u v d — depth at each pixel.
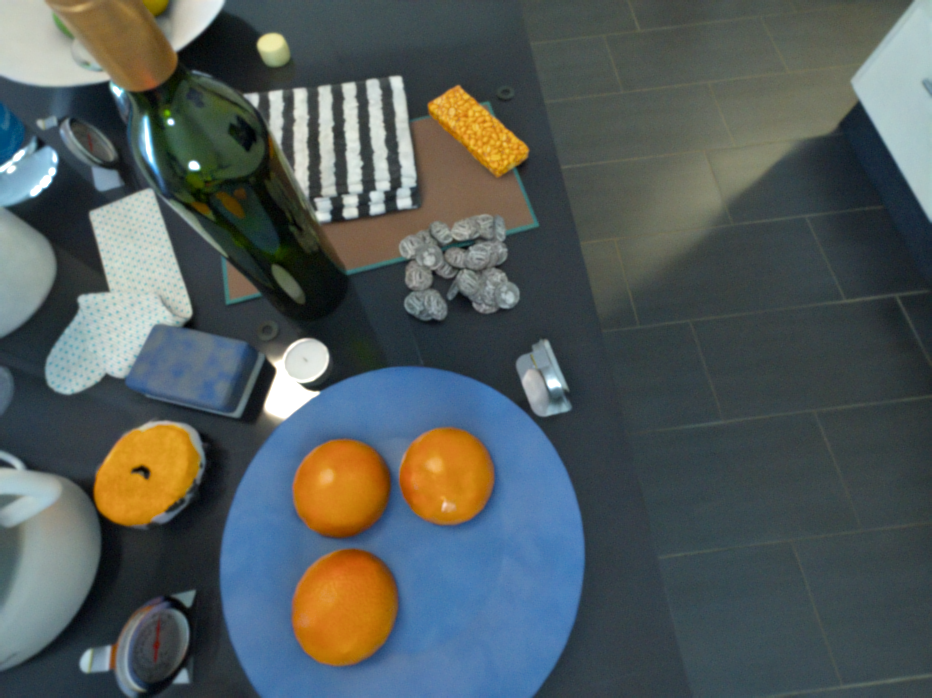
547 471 0.373
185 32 0.561
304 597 0.325
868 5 1.864
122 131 0.540
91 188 0.511
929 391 1.304
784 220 1.519
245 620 0.342
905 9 1.848
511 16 0.587
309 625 0.316
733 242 1.497
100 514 0.387
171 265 0.469
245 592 0.349
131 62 0.203
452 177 0.496
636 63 1.795
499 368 0.421
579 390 0.411
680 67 1.779
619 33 1.857
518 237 0.470
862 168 1.582
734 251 1.485
